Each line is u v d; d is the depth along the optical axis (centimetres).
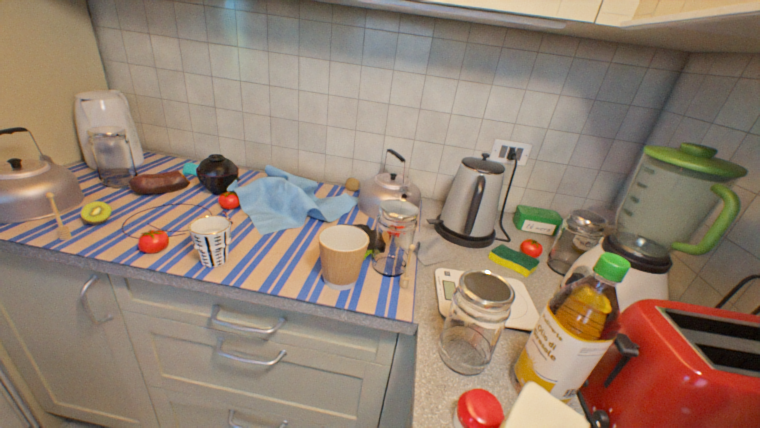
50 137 99.8
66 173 83.2
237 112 113.0
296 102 108.5
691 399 37.4
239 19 99.5
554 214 104.1
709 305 69.9
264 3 96.5
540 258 91.0
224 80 108.6
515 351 60.7
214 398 93.7
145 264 68.6
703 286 72.0
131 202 89.6
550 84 95.4
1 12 83.5
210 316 78.0
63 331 90.6
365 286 71.2
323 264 66.9
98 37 108.1
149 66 110.1
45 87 96.2
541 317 48.0
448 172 112.0
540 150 104.3
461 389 52.4
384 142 110.4
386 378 78.8
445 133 106.1
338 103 106.7
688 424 38.4
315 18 96.4
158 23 103.4
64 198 80.9
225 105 112.5
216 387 91.4
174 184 95.6
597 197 108.5
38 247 69.8
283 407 90.7
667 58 88.5
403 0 66.9
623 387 44.5
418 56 97.0
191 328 80.8
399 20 93.5
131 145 104.7
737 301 64.4
